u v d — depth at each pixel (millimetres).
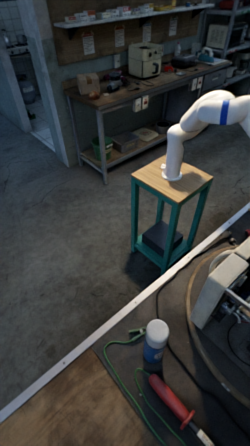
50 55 2178
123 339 730
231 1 2876
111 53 2531
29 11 1989
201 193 1542
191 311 739
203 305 603
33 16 1979
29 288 1856
